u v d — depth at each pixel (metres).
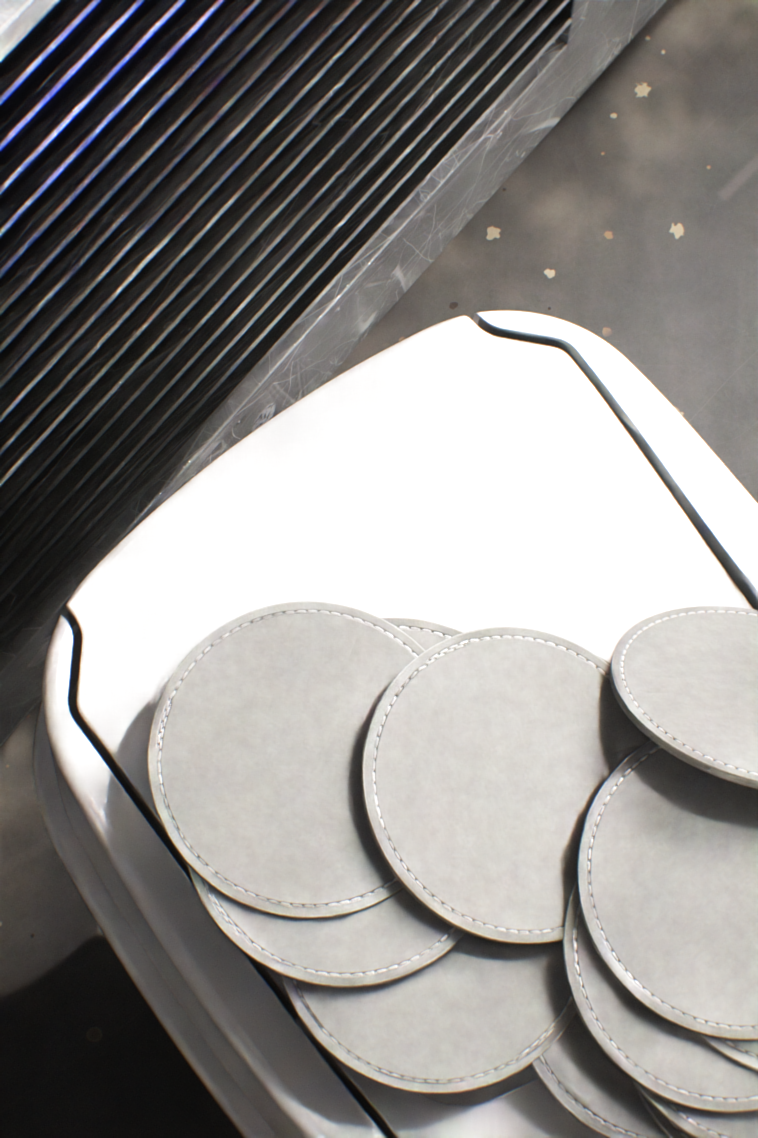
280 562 0.998
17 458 1.033
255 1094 0.995
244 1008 0.969
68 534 1.146
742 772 0.927
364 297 1.317
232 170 1.018
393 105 1.127
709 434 1.489
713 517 1.019
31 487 1.085
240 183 1.043
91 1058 1.389
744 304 1.511
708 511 1.020
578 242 1.522
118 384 1.064
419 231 1.321
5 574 1.120
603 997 0.931
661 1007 0.924
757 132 1.542
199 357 1.150
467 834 0.942
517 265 1.517
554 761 0.957
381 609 0.998
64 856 1.049
